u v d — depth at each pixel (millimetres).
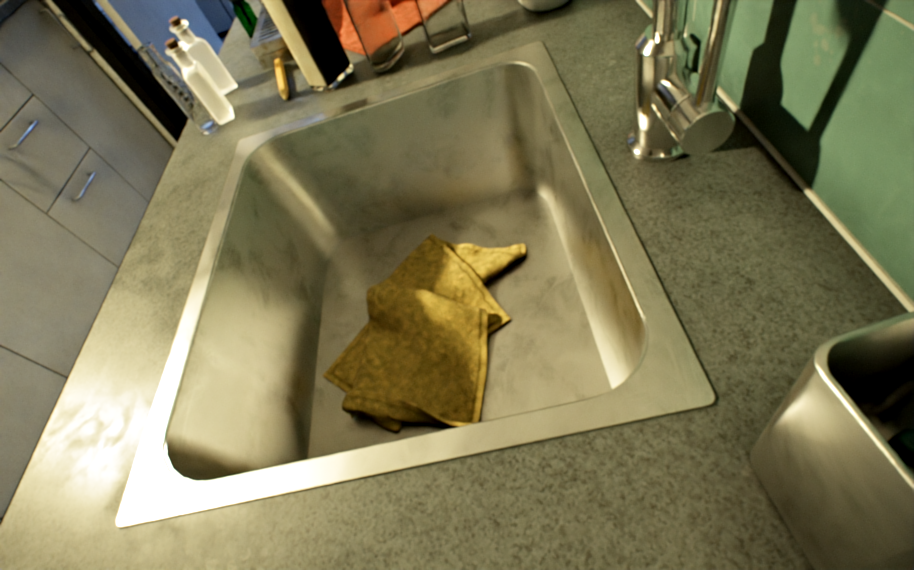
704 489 235
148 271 477
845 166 282
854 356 167
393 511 270
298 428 502
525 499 255
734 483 233
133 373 395
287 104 617
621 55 477
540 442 271
